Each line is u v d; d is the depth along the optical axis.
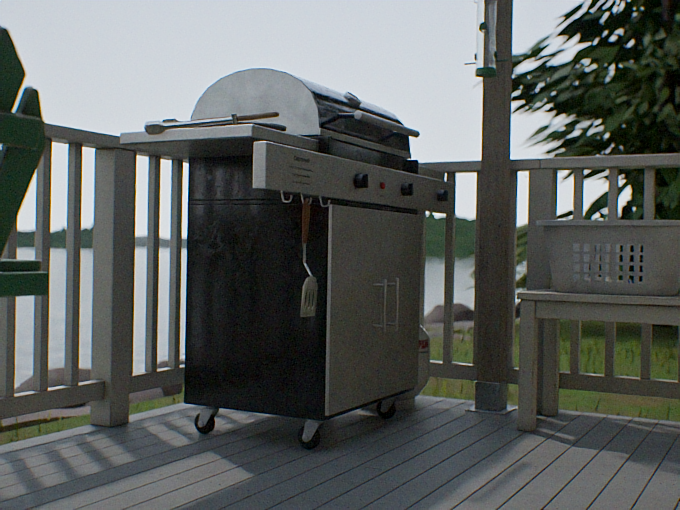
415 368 2.968
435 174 3.217
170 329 3.088
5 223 1.374
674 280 2.702
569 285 2.814
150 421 2.861
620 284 2.735
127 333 2.815
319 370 2.425
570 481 2.215
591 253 2.763
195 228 2.633
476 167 3.279
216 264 2.595
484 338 3.158
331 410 2.428
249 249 2.539
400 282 2.840
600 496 2.069
